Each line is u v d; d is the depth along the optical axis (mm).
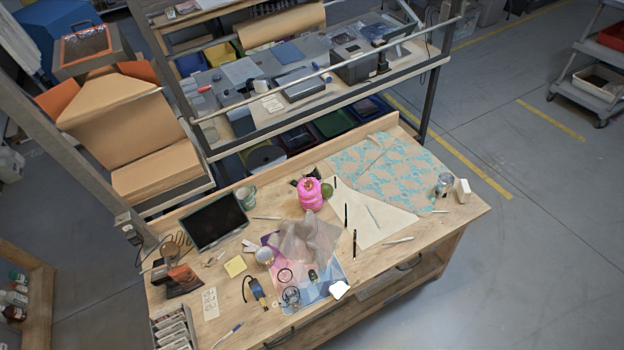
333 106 1812
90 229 2577
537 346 1724
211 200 1365
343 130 2592
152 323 1185
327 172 1631
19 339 1903
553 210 2225
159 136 1445
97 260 2383
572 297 1859
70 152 1011
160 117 1364
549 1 3995
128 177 1441
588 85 2657
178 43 3506
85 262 2384
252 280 1242
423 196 1470
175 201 1508
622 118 2693
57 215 2713
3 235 2639
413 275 1805
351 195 1521
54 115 1176
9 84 846
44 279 2195
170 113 1370
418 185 1512
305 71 1979
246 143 1697
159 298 1301
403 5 2247
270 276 1308
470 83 3219
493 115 2890
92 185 1120
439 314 1881
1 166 2895
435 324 1849
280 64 2159
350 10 4578
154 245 1461
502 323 1814
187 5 2968
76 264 2381
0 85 817
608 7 3845
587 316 1788
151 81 1271
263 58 2235
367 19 2431
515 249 2078
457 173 2521
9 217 2760
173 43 3515
